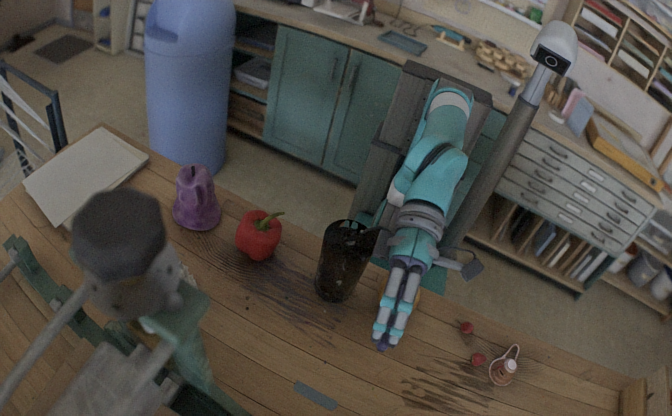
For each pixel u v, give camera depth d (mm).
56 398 266
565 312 1914
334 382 533
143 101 2426
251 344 547
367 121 1874
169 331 221
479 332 652
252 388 496
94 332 421
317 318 608
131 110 2324
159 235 211
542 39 547
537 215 1920
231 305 586
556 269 1999
